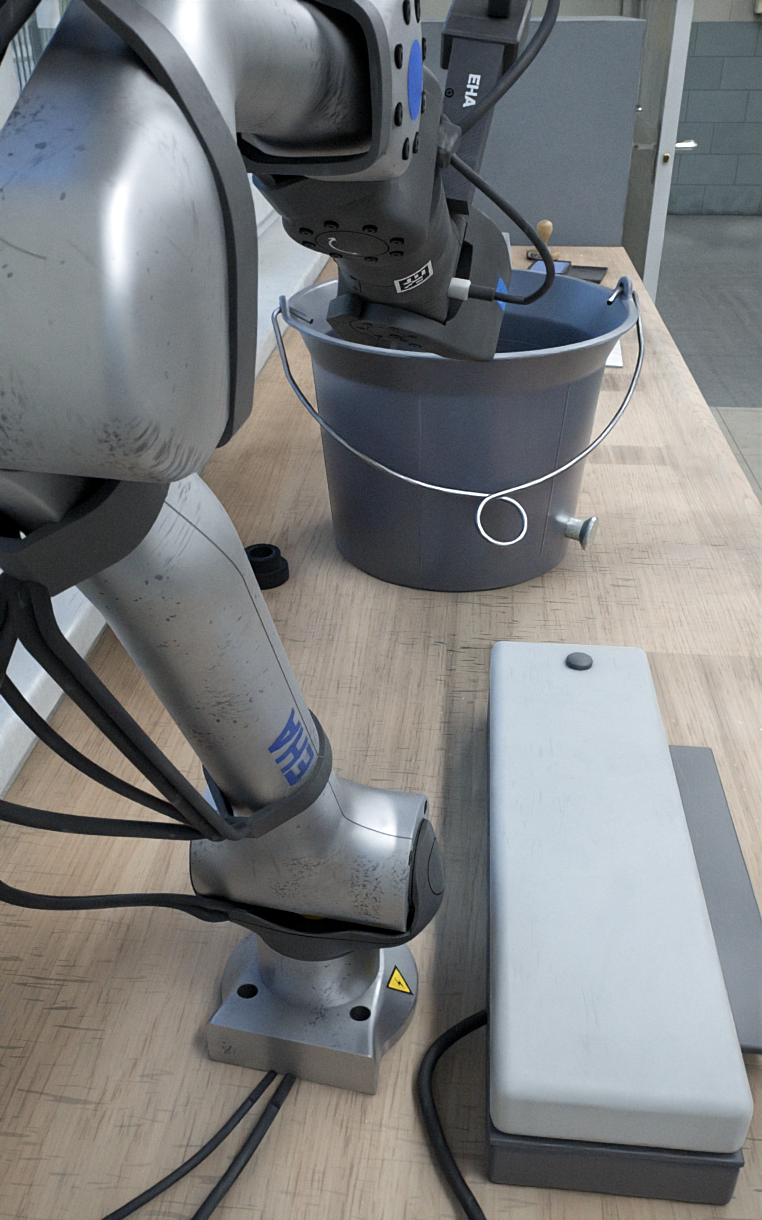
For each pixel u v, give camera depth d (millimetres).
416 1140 492
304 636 881
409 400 842
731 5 6817
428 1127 491
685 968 490
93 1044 539
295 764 385
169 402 196
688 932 509
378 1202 467
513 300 585
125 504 248
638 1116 437
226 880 493
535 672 705
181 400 201
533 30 2082
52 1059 531
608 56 2091
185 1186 474
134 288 180
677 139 7245
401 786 712
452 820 683
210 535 281
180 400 200
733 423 3844
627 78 2107
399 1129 497
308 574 975
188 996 564
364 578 968
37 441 197
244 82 268
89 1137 495
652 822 577
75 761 314
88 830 343
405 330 589
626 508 1094
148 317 184
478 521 867
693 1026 462
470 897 624
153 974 577
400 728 769
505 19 552
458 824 679
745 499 1111
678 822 577
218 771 376
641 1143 446
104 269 176
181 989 568
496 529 907
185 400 202
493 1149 460
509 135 2182
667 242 6655
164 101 195
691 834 626
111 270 177
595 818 580
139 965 582
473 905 619
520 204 2248
